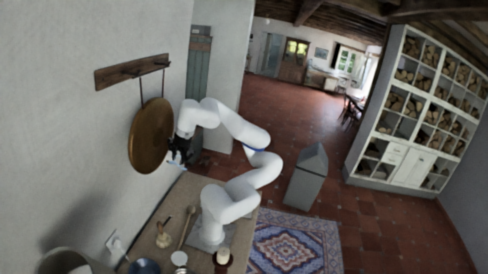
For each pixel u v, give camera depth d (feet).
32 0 0.586
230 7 7.201
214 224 2.575
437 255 5.538
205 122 2.300
